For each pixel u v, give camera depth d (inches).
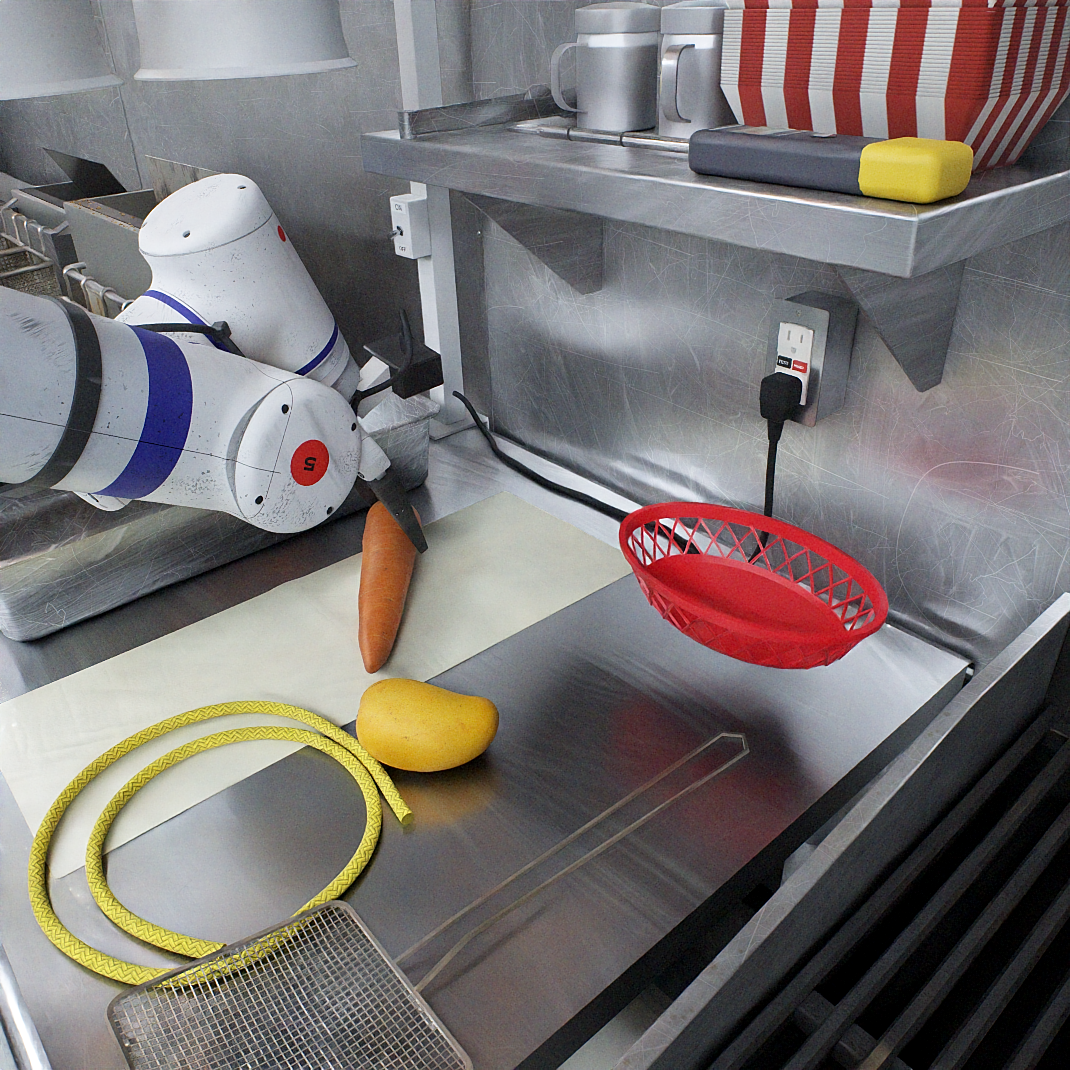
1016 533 28.84
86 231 51.13
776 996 18.51
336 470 22.66
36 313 16.99
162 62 32.63
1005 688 22.50
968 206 19.36
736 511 31.35
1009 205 20.66
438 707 26.34
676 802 25.81
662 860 24.07
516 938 22.15
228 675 31.22
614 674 30.80
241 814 25.83
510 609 34.22
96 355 17.57
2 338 16.10
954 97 19.93
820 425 33.19
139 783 26.51
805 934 18.96
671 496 40.74
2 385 16.08
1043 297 25.66
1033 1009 19.97
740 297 33.88
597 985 21.02
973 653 31.63
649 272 36.92
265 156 58.87
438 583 35.81
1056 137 23.92
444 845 24.70
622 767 27.05
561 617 33.74
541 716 29.09
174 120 68.10
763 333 33.67
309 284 27.96
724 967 16.96
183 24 31.69
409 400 42.93
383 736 25.94
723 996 16.95
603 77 29.92
